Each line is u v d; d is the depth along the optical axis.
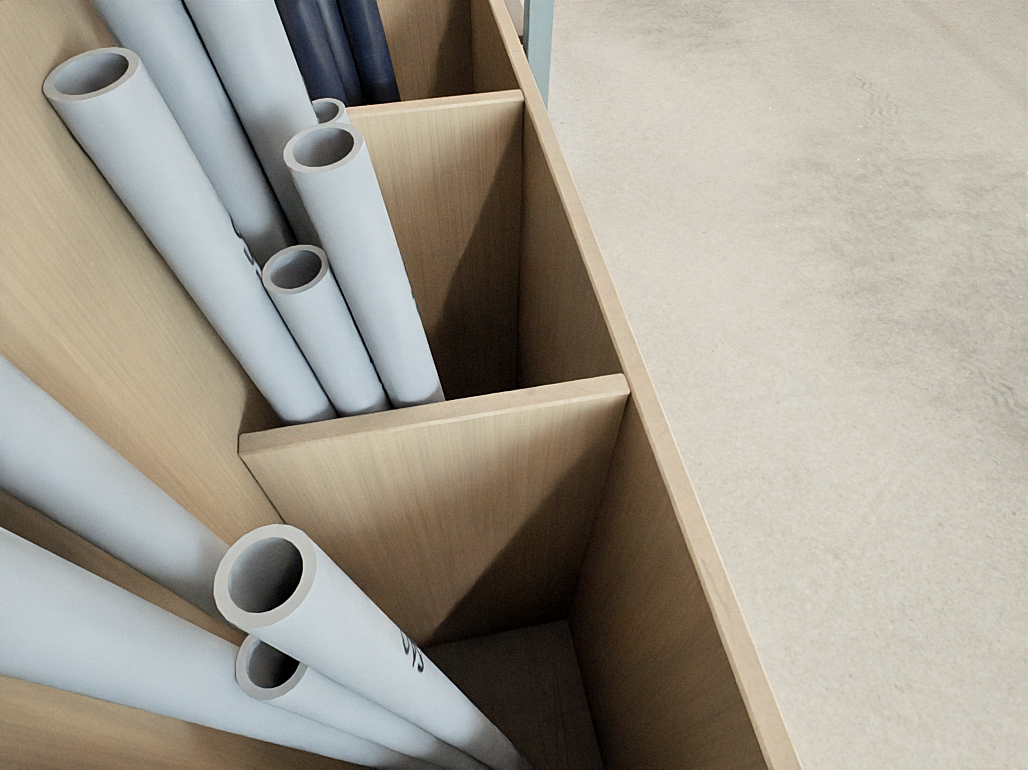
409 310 0.266
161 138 0.187
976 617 0.723
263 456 0.295
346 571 0.425
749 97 1.293
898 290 1.001
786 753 0.226
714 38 1.420
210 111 0.225
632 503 0.341
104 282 0.193
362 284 0.241
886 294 0.996
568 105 1.274
